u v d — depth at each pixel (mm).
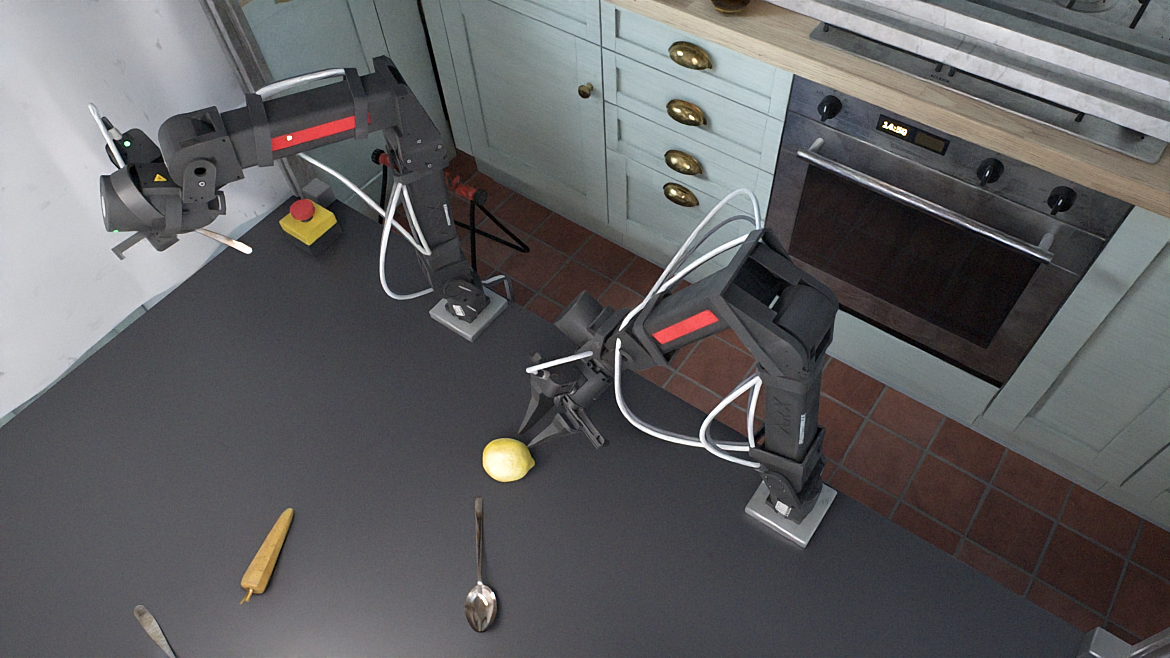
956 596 1029
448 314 1304
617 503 1122
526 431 1136
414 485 1151
